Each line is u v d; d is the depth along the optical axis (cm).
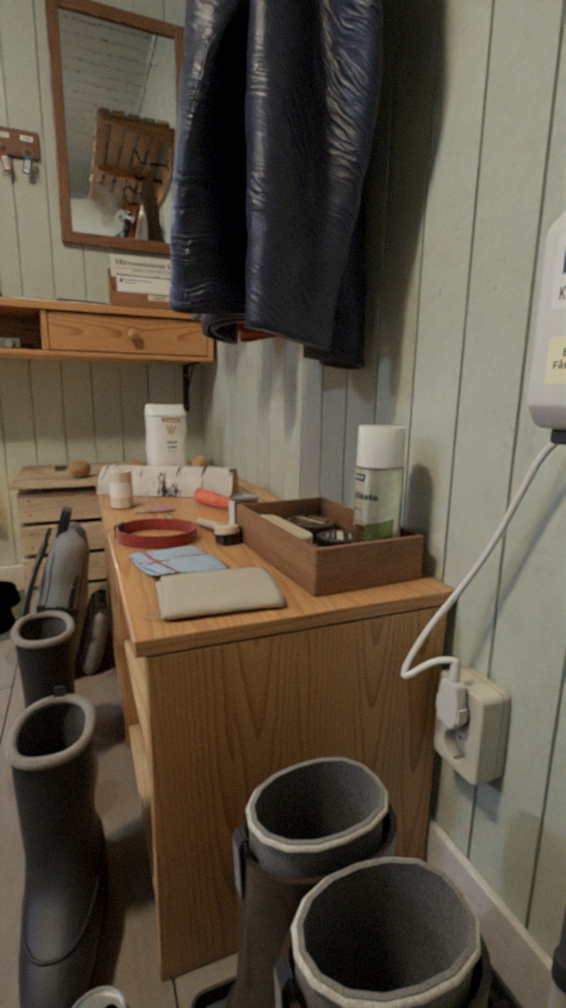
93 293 169.0
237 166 68.0
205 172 63.4
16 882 72.0
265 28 57.2
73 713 70.5
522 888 58.5
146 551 75.8
